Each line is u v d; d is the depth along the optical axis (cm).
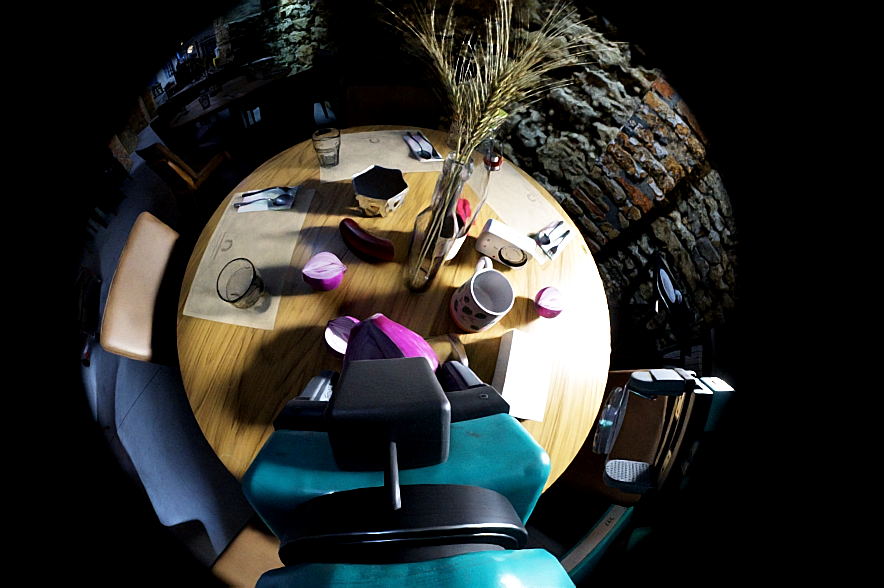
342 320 34.6
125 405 60.8
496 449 5.3
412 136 64.3
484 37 64.6
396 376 6.5
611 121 57.4
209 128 110.6
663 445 8.7
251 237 43.4
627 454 32.7
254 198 47.5
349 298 41.4
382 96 72.0
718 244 34.0
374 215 49.6
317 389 10.9
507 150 114.1
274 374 34.0
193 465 66.1
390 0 64.5
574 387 40.0
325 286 36.9
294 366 35.2
